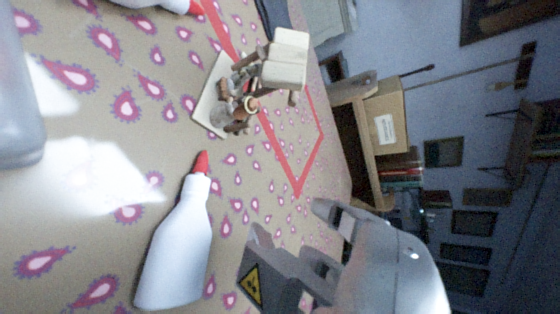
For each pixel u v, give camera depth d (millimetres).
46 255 121
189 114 221
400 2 1276
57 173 129
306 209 462
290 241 382
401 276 68
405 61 1466
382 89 847
